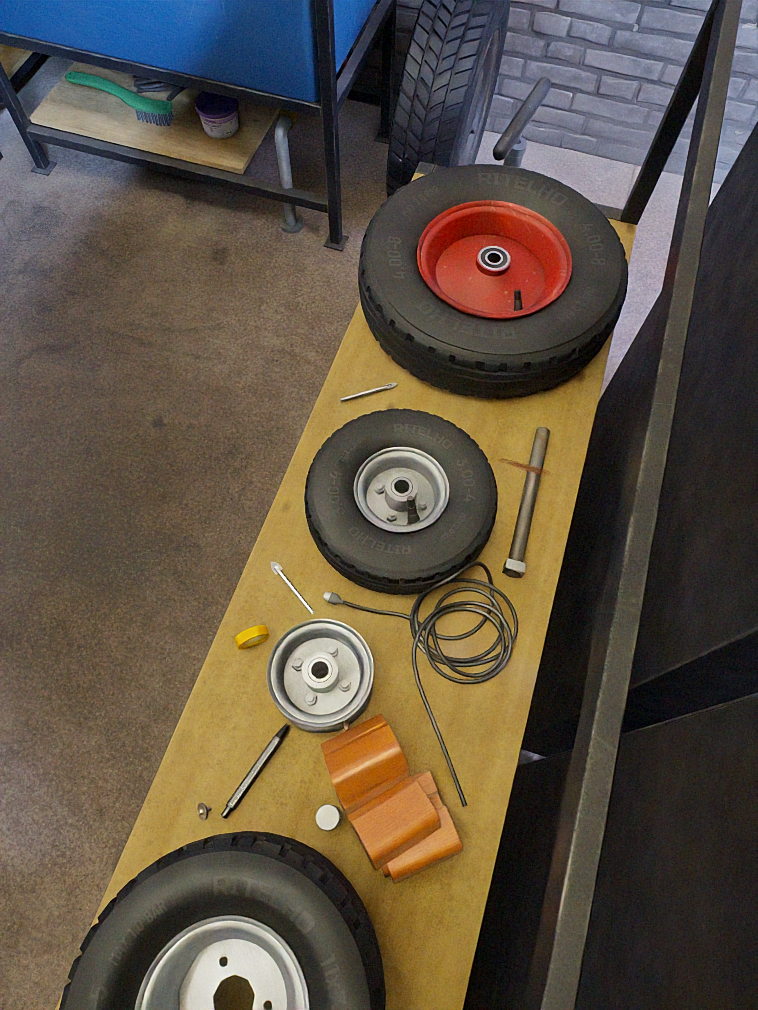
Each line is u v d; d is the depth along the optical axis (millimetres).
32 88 2224
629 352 1385
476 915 728
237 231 1971
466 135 1851
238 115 1945
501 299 1002
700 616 628
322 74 1501
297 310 1852
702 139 699
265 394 1738
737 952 418
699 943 463
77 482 1628
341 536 825
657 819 589
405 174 1644
